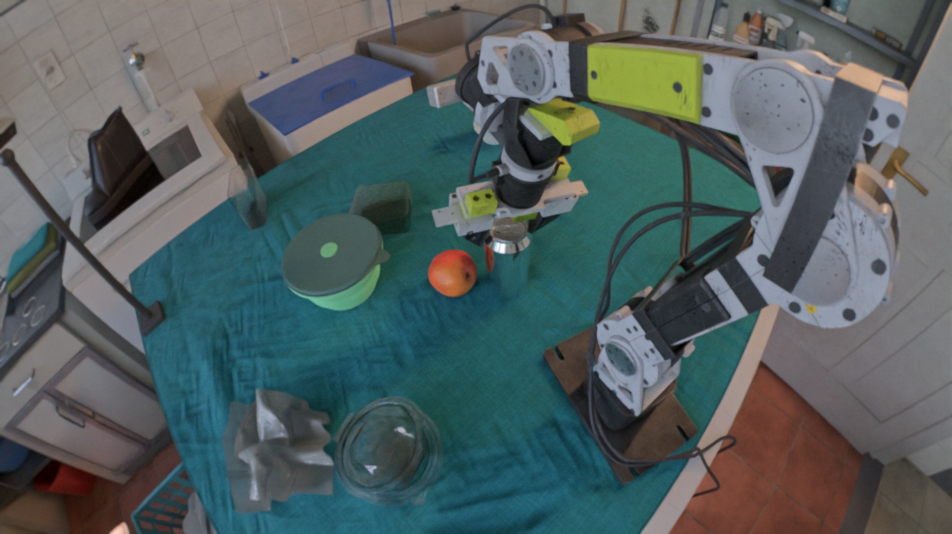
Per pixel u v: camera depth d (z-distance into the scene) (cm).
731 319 22.5
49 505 83.5
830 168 12.2
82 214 73.7
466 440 45.4
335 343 54.7
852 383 99.0
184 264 66.9
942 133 46.3
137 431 103.6
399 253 65.4
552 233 66.8
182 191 76.7
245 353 53.7
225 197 87.2
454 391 49.6
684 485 39.7
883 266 11.9
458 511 39.8
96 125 85.8
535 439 45.1
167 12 84.5
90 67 73.6
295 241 56.4
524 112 32.3
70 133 75.1
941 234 55.4
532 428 46.0
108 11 68.1
